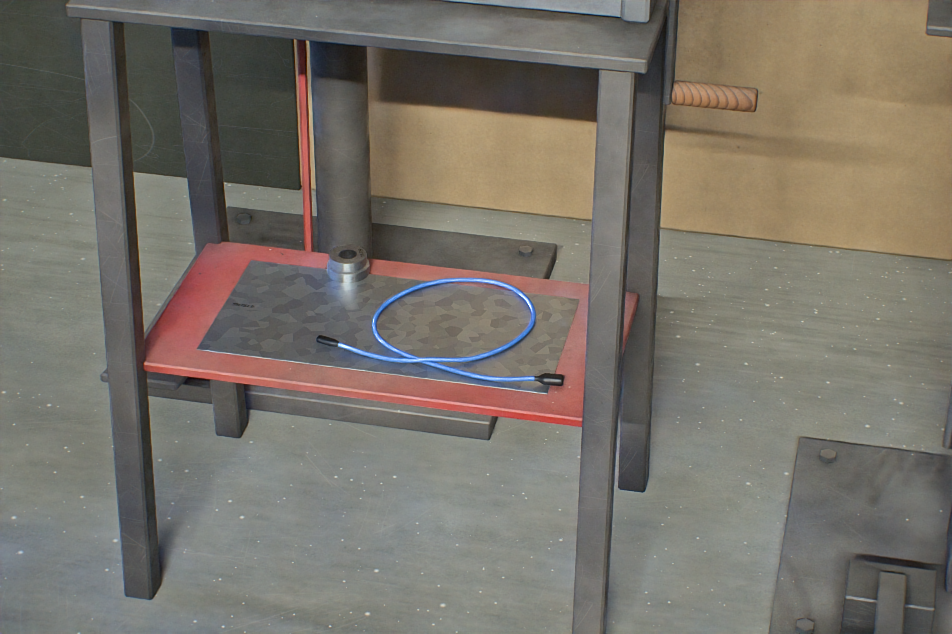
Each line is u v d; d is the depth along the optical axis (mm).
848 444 2707
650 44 2055
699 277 3116
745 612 2471
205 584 2510
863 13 2972
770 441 2763
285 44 3200
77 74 3309
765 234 3194
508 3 2114
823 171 3117
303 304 2458
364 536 2590
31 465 2711
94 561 2546
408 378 2329
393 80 3192
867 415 2815
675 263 3150
